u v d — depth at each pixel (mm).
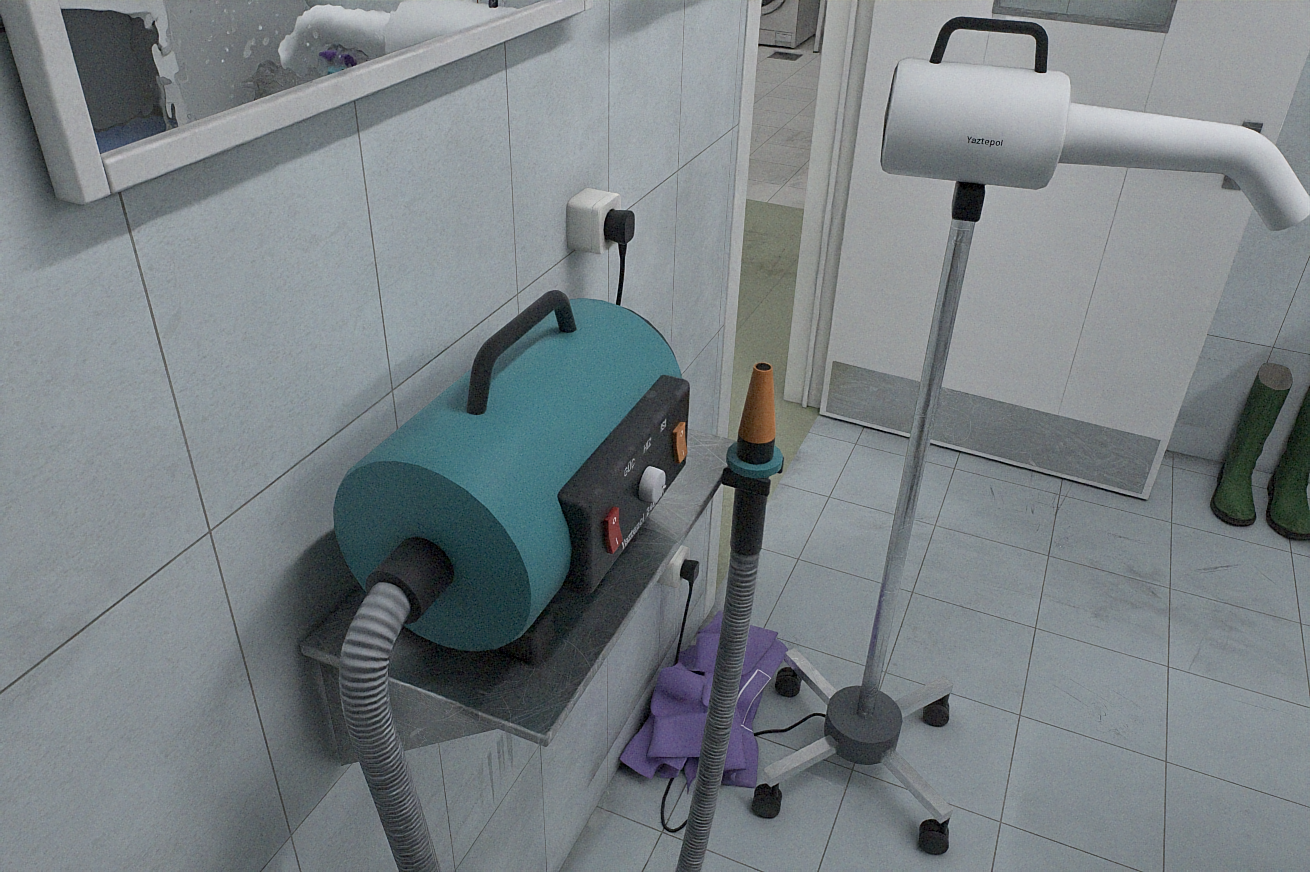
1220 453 3121
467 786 1445
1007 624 2512
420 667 968
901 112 1369
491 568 866
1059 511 2902
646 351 1068
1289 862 1983
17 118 610
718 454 1280
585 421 957
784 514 2854
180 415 785
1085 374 2842
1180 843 2011
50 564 708
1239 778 2146
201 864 940
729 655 1387
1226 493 2910
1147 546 2782
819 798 2074
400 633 1005
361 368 982
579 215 1293
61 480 700
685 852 1563
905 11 2587
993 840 2004
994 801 2080
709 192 1782
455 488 837
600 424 969
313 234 874
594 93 1291
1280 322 2871
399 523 885
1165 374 2748
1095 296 2727
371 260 956
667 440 1039
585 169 1319
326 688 1046
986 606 2564
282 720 1001
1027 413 2971
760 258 4319
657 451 1018
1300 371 2913
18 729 717
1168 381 2753
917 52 2622
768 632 2393
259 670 949
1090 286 2720
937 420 3108
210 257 775
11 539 675
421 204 1008
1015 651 2436
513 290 1221
